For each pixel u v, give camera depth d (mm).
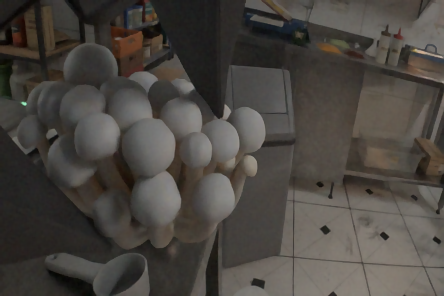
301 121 1816
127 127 101
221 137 121
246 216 1334
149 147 95
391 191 2388
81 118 90
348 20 2177
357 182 2380
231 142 124
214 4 90
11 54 1495
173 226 148
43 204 68
